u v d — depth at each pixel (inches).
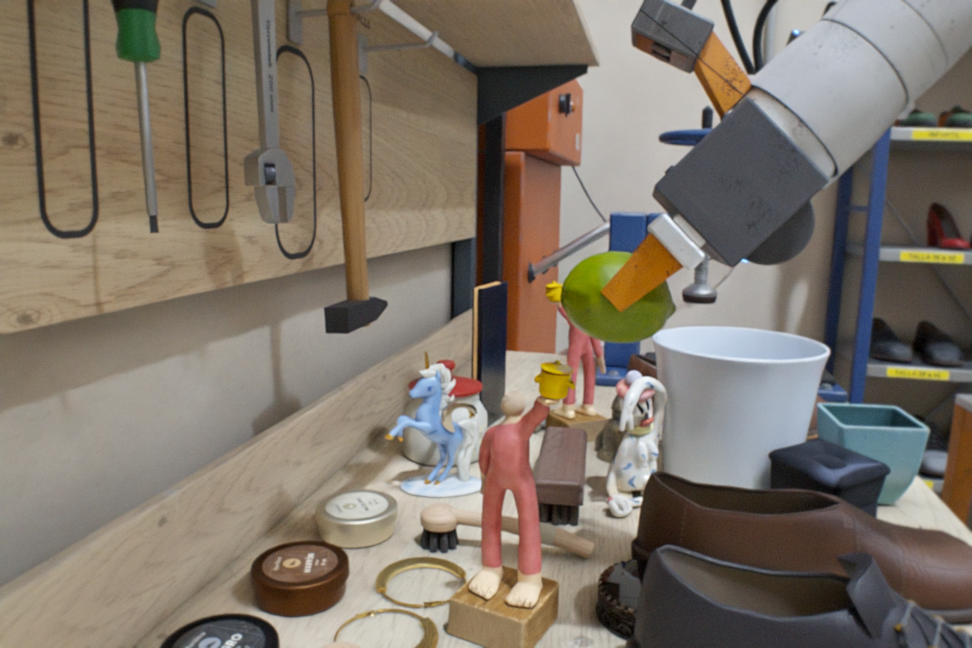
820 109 14.36
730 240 14.66
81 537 19.45
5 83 14.11
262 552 21.82
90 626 16.96
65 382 18.67
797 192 14.25
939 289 81.04
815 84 14.38
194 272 20.83
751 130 14.29
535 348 69.00
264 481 24.99
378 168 34.42
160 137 18.97
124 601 18.14
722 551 21.62
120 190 17.62
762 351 31.98
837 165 14.98
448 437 29.00
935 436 76.02
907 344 82.85
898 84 14.27
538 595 19.32
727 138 14.41
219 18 21.16
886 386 84.17
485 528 19.67
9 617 14.59
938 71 14.45
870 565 15.11
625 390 27.68
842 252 81.55
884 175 67.83
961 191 78.80
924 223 80.28
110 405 20.38
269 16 20.03
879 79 14.16
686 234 14.91
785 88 14.67
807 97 14.43
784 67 14.88
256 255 24.13
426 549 24.43
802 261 84.14
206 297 24.72
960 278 80.31
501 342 38.41
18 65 14.38
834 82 14.25
